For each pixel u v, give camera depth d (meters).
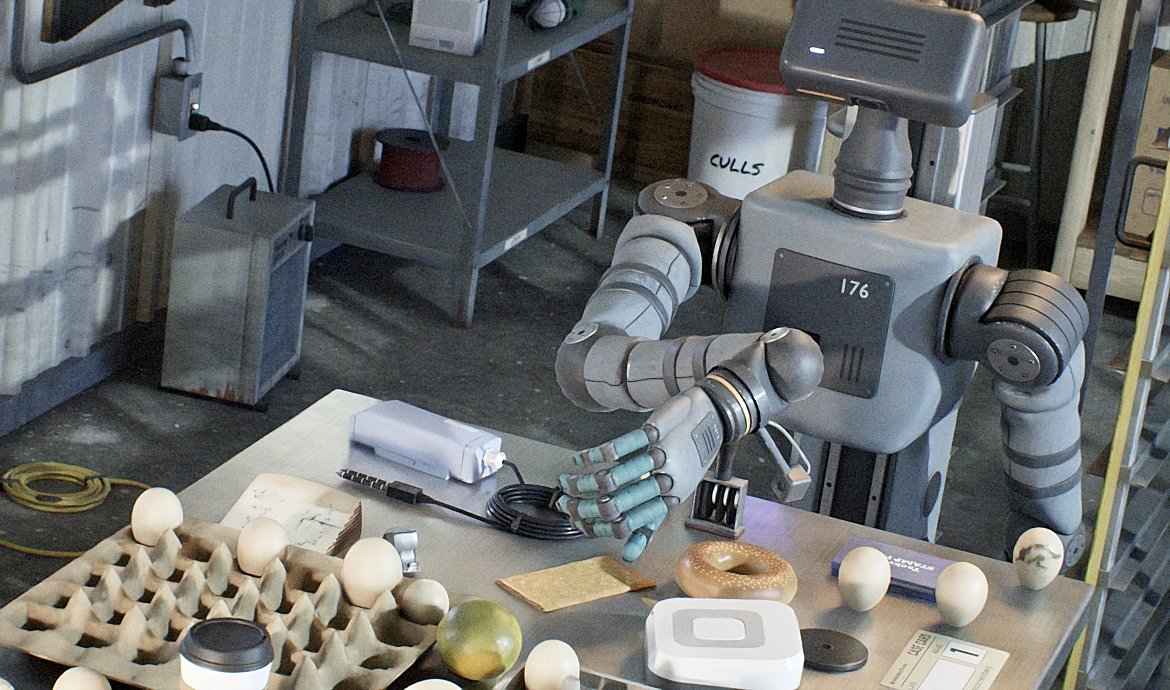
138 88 5.103
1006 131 6.652
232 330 5.066
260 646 2.081
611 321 2.767
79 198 4.995
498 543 2.576
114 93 5.026
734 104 6.288
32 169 4.779
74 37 4.848
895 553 2.633
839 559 2.605
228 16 5.346
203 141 5.395
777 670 2.310
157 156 5.208
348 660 2.268
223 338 5.074
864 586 2.510
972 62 2.758
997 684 2.434
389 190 5.971
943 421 3.073
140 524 2.418
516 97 6.888
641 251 2.873
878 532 2.710
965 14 2.768
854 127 2.844
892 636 2.498
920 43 2.766
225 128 5.142
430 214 5.856
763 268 2.890
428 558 2.527
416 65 5.562
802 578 2.589
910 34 2.770
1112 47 5.957
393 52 5.571
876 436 2.877
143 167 5.192
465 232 5.615
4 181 4.741
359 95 6.025
